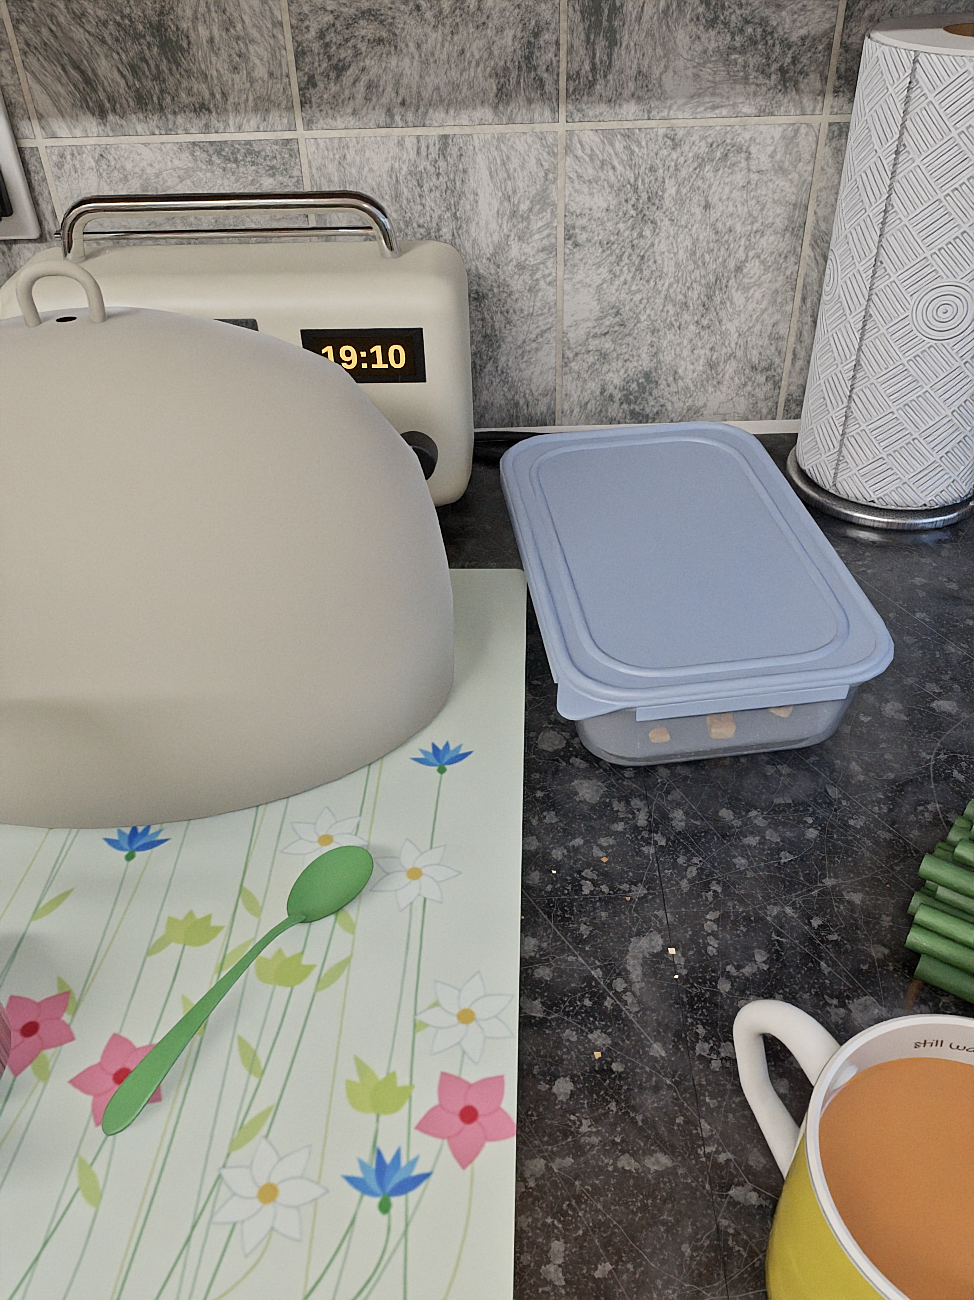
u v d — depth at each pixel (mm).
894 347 586
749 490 581
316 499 420
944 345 577
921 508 643
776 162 642
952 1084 299
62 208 655
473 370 724
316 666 443
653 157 640
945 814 471
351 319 576
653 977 410
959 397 595
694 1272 329
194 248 614
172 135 631
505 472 598
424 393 602
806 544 538
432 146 635
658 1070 381
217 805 468
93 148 634
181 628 411
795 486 681
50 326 413
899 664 551
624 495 580
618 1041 390
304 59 606
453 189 651
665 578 519
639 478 594
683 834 466
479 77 612
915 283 562
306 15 592
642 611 499
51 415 392
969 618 579
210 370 411
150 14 591
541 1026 395
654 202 656
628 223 664
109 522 393
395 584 455
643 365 722
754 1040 321
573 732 517
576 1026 395
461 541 651
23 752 436
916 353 583
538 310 698
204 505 400
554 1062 384
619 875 449
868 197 561
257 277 578
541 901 440
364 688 464
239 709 438
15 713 423
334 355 588
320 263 589
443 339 584
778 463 715
